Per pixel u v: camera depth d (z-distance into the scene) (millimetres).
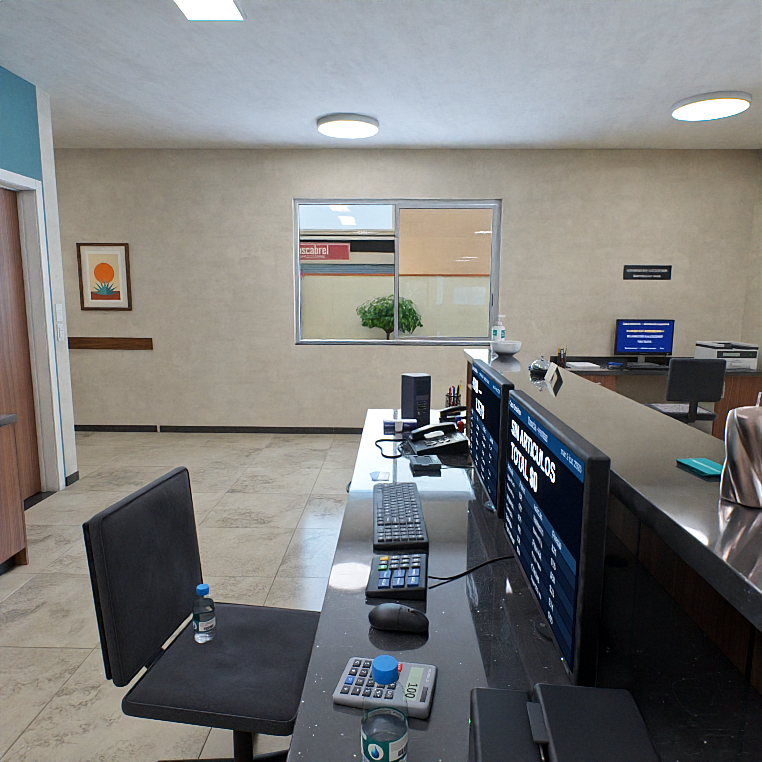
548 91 3829
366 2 2672
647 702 863
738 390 5045
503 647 995
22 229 3796
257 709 1321
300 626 1627
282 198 5456
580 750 609
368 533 1464
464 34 2995
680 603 1136
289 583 2803
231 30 2966
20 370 3828
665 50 3176
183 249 5545
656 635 1033
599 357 5596
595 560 753
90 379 5752
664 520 763
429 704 836
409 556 1273
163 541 1553
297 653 1508
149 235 5532
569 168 5363
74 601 2628
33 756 1751
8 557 2828
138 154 5424
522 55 3254
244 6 2716
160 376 5733
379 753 703
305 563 3011
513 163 5367
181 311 5634
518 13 2768
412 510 1563
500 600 1148
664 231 5429
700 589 1063
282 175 5425
